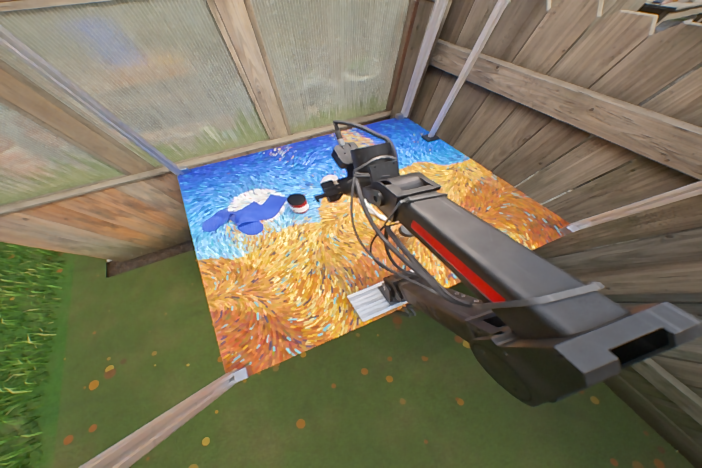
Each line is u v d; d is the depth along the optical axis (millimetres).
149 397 1070
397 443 954
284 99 898
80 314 1310
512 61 695
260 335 497
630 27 482
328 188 399
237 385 1089
